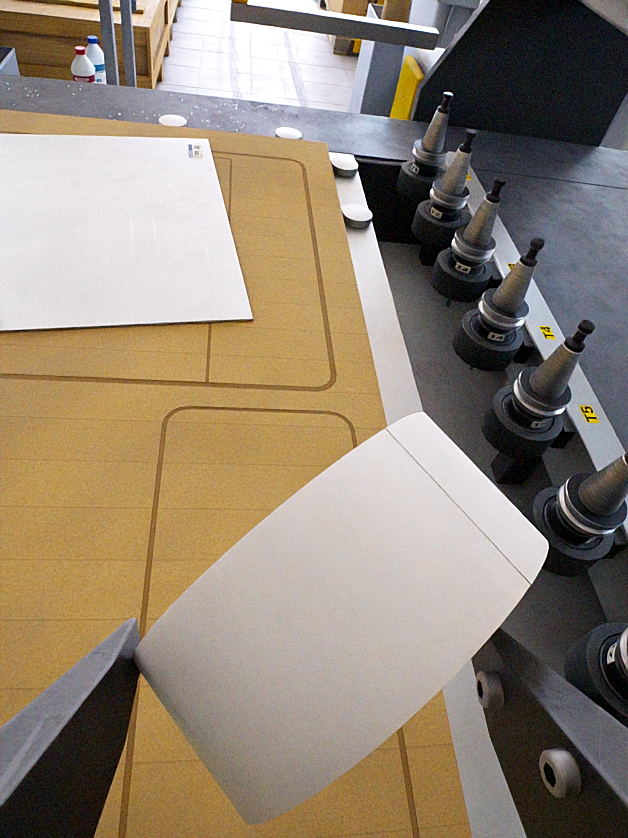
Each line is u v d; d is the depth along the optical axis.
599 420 0.535
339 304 0.607
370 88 2.696
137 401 0.481
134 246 0.616
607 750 0.072
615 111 1.048
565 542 0.439
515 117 1.046
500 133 1.034
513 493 0.677
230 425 0.479
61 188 0.670
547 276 0.734
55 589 0.368
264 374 0.523
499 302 0.564
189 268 0.605
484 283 0.666
